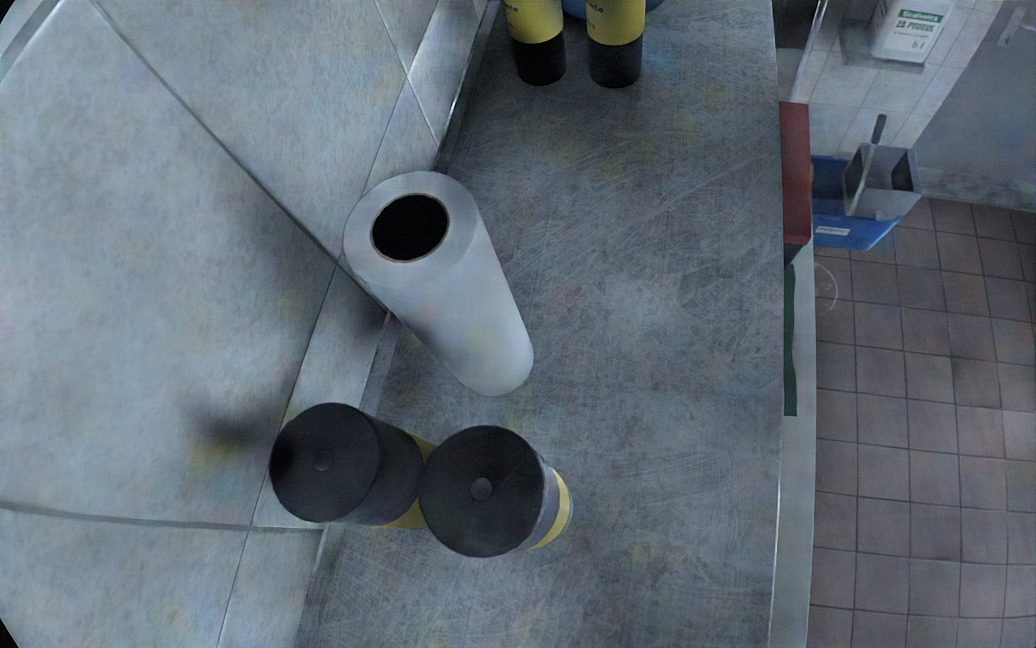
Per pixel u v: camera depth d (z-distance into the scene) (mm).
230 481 308
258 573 341
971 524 1718
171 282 251
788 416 1132
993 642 1538
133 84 212
